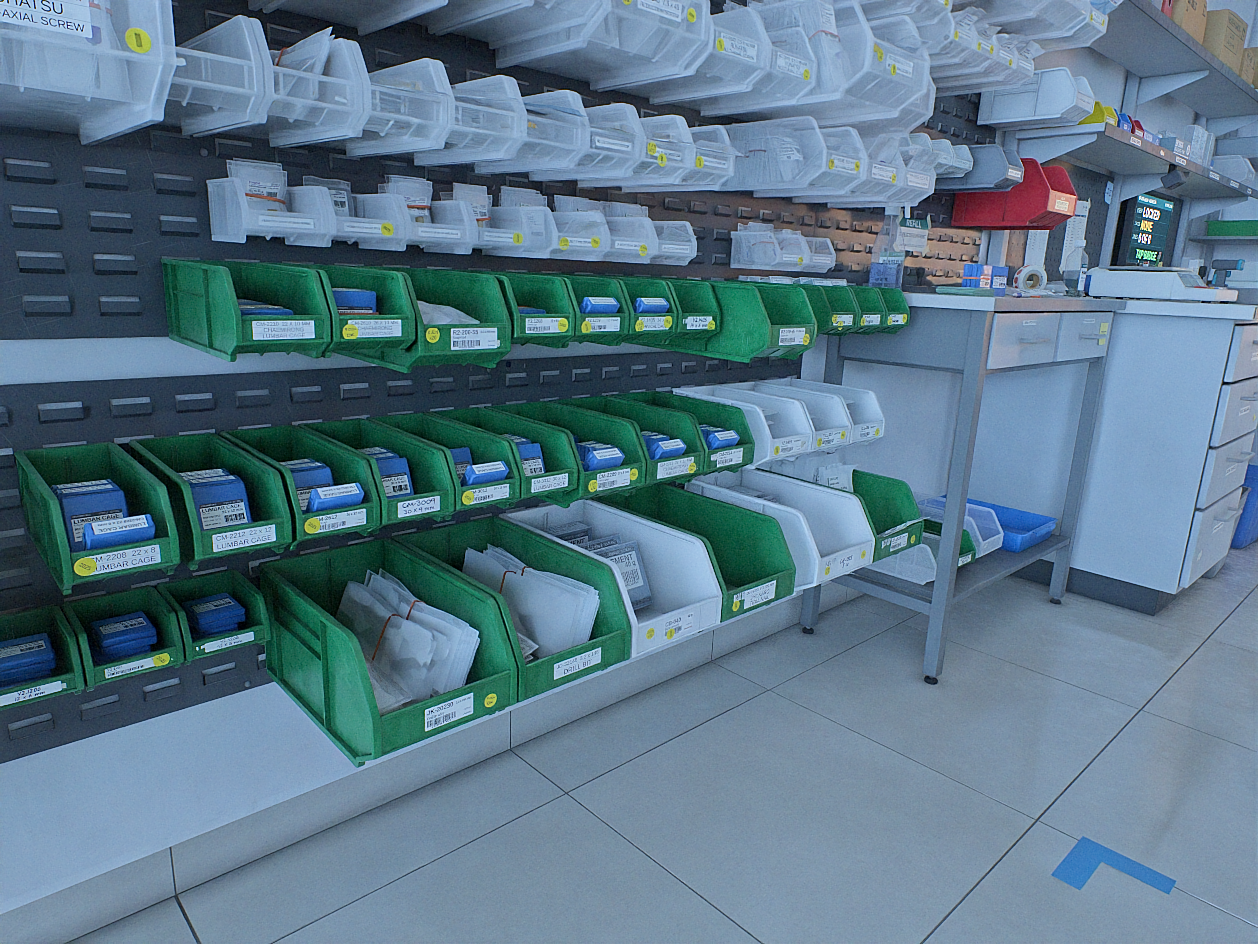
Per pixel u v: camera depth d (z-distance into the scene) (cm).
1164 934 122.4
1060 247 296.4
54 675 99.2
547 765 158.2
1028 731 177.1
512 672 109.5
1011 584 264.7
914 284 234.2
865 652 211.9
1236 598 260.2
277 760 129.8
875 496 192.6
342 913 120.3
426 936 116.8
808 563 160.2
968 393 179.4
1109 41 265.2
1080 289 246.7
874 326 172.6
